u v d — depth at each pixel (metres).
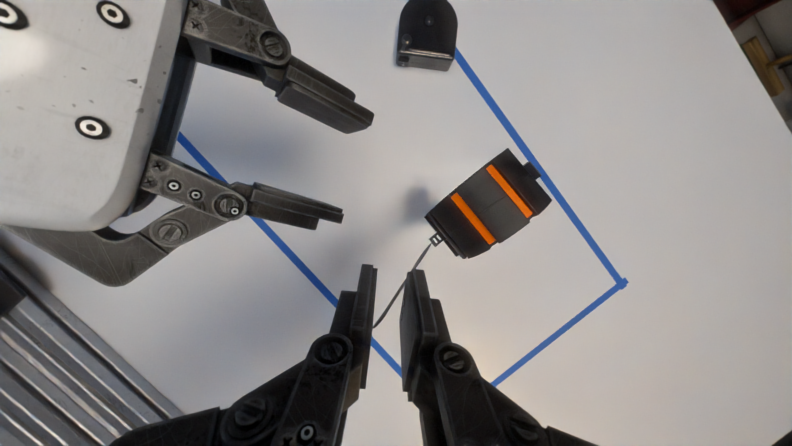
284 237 0.391
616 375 0.444
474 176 0.156
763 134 0.412
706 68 0.397
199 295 0.394
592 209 0.411
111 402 0.363
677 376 0.450
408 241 0.401
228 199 0.099
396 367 0.422
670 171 0.411
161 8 0.074
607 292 0.427
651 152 0.406
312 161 0.382
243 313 0.400
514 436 0.062
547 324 0.428
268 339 0.407
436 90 0.380
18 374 0.376
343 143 0.381
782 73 1.322
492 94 0.385
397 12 0.366
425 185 0.394
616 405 0.450
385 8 0.365
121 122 0.074
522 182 0.158
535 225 0.409
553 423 0.448
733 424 0.466
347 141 0.381
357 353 0.078
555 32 0.380
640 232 0.419
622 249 0.421
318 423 0.054
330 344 0.075
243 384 0.412
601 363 0.441
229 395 0.413
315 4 0.360
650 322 0.437
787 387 0.464
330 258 0.398
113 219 0.081
